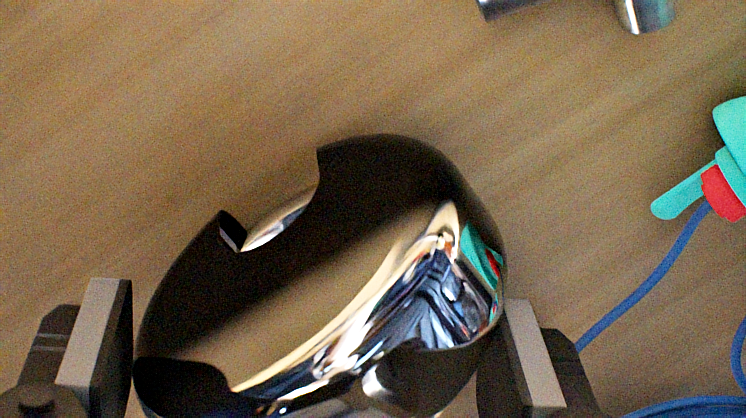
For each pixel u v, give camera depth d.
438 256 0.186
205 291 0.213
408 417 0.186
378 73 0.229
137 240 0.242
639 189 0.250
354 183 0.210
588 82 0.235
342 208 0.206
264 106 0.230
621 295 0.264
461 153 0.240
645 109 0.240
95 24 0.216
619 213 0.253
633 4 0.217
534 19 0.227
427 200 0.193
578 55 0.232
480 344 0.192
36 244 0.239
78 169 0.232
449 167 0.203
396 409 0.184
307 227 0.208
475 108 0.235
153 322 0.216
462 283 0.189
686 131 0.244
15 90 0.221
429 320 0.184
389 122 0.235
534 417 0.176
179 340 0.206
